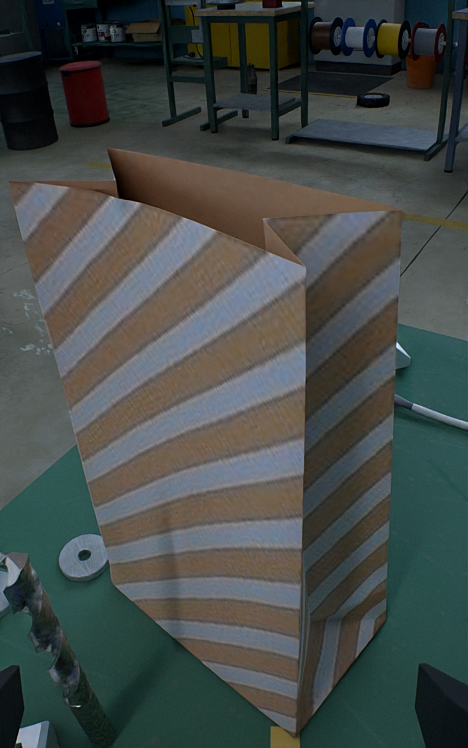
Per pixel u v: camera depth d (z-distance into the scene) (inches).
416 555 14.00
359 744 10.65
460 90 118.82
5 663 12.32
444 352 20.42
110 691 11.79
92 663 12.30
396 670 11.81
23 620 13.17
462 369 19.60
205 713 11.35
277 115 152.78
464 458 16.40
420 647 12.16
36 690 11.82
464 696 3.75
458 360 20.00
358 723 10.99
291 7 141.53
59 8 265.73
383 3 201.26
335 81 211.14
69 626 13.02
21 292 96.13
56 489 16.35
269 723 11.12
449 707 3.73
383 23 134.50
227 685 11.79
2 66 150.27
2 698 3.88
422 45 130.31
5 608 13.23
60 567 14.08
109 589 13.74
